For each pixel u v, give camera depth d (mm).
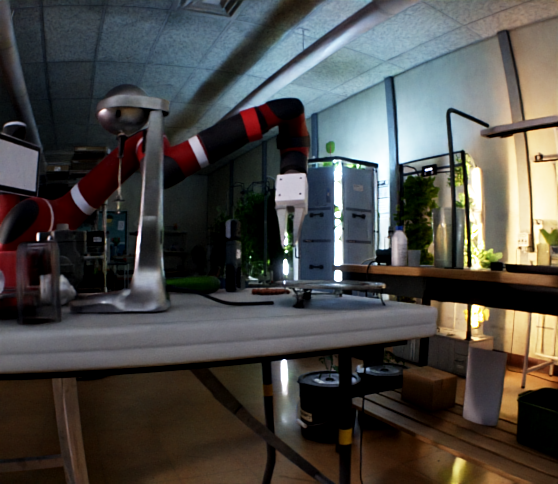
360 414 2263
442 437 1397
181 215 10967
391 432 2104
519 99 2959
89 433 2007
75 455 1066
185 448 1929
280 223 1149
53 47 3439
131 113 620
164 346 516
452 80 3707
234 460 1823
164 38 3683
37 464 1350
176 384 2986
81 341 468
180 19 3329
